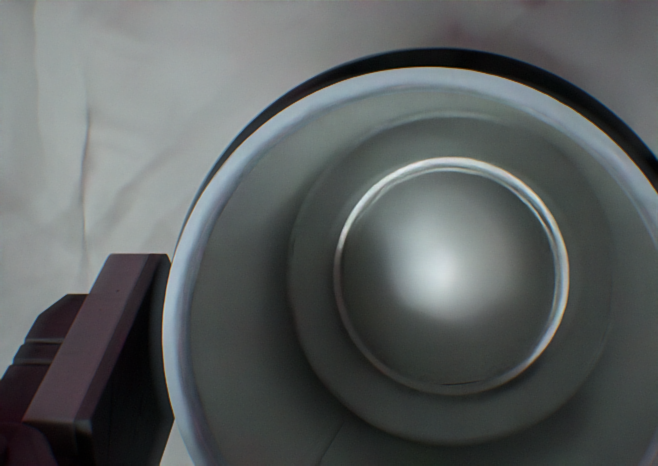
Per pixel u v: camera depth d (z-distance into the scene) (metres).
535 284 0.234
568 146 0.215
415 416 0.241
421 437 0.238
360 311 0.240
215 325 0.176
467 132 0.238
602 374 0.221
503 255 0.233
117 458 0.125
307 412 0.212
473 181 0.237
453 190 0.236
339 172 0.241
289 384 0.214
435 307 0.234
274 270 0.227
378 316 0.238
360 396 0.241
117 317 0.132
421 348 0.237
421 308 0.235
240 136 0.144
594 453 0.184
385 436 0.234
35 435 0.112
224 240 0.177
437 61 0.139
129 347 0.130
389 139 0.240
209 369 0.168
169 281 0.130
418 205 0.236
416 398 0.243
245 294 0.200
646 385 0.179
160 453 0.144
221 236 0.174
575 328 0.238
